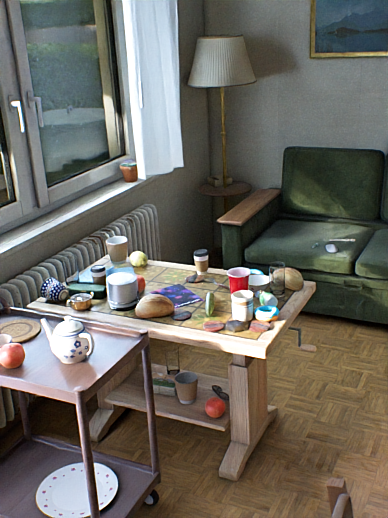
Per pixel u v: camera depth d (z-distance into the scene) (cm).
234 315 250.2
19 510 239.2
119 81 374.9
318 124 430.5
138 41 337.4
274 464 273.3
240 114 451.3
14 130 298.2
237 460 268.6
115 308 263.5
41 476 255.3
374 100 410.3
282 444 285.0
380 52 398.1
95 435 292.1
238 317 248.9
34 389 204.1
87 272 303.0
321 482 262.2
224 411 278.6
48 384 202.2
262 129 448.2
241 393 266.0
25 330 238.9
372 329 376.4
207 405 272.9
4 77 289.1
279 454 279.0
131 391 296.6
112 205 363.5
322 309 379.6
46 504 239.5
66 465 260.4
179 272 298.2
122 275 266.5
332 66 413.9
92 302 273.1
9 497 245.7
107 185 372.9
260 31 425.7
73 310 266.7
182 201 440.5
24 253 301.8
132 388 298.8
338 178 415.7
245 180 467.1
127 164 378.3
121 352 222.5
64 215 323.8
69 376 210.0
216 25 436.8
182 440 291.0
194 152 448.3
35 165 313.7
